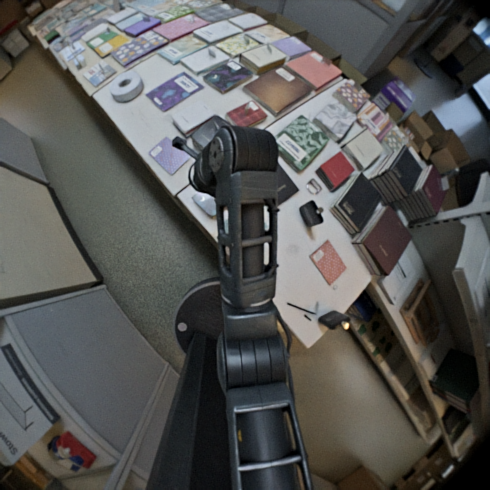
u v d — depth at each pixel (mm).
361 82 1229
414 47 1580
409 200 624
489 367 257
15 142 1069
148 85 776
